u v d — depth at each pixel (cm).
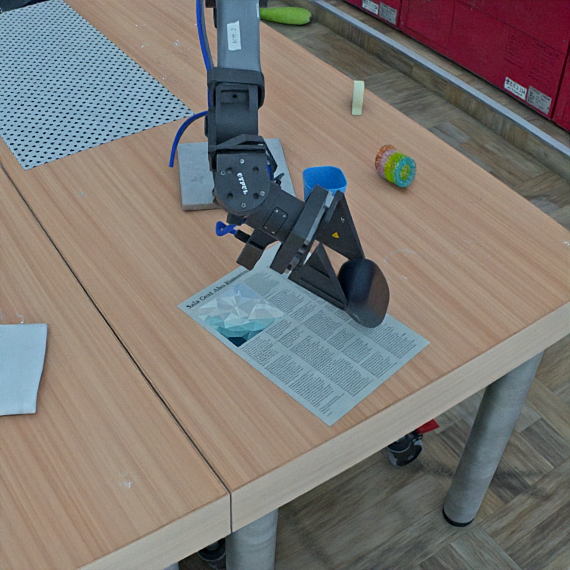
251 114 91.6
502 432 148.8
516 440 192.4
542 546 169.5
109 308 112.3
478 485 161.4
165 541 88.6
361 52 350.4
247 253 98.6
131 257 120.7
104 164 139.3
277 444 95.8
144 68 167.4
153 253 121.6
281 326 110.7
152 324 110.3
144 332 109.1
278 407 100.1
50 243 122.8
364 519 175.1
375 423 101.0
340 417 99.1
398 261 121.9
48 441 94.6
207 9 192.6
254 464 93.5
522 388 140.0
